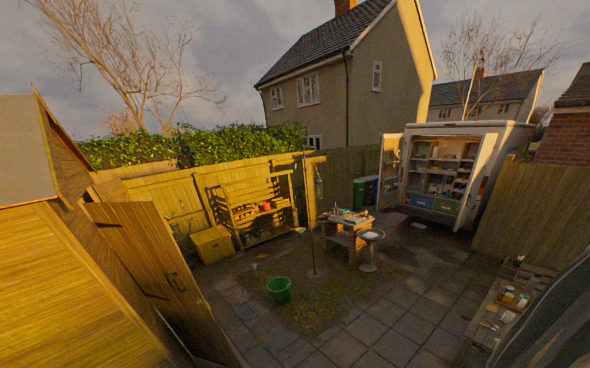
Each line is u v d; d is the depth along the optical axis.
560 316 0.501
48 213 0.814
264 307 3.218
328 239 4.327
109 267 1.243
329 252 4.501
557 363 0.543
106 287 1.068
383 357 2.417
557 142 3.609
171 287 1.663
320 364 2.392
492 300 1.987
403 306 3.068
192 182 3.993
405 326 2.764
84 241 1.046
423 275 3.662
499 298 1.994
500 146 3.377
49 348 1.001
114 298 1.115
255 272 4.017
